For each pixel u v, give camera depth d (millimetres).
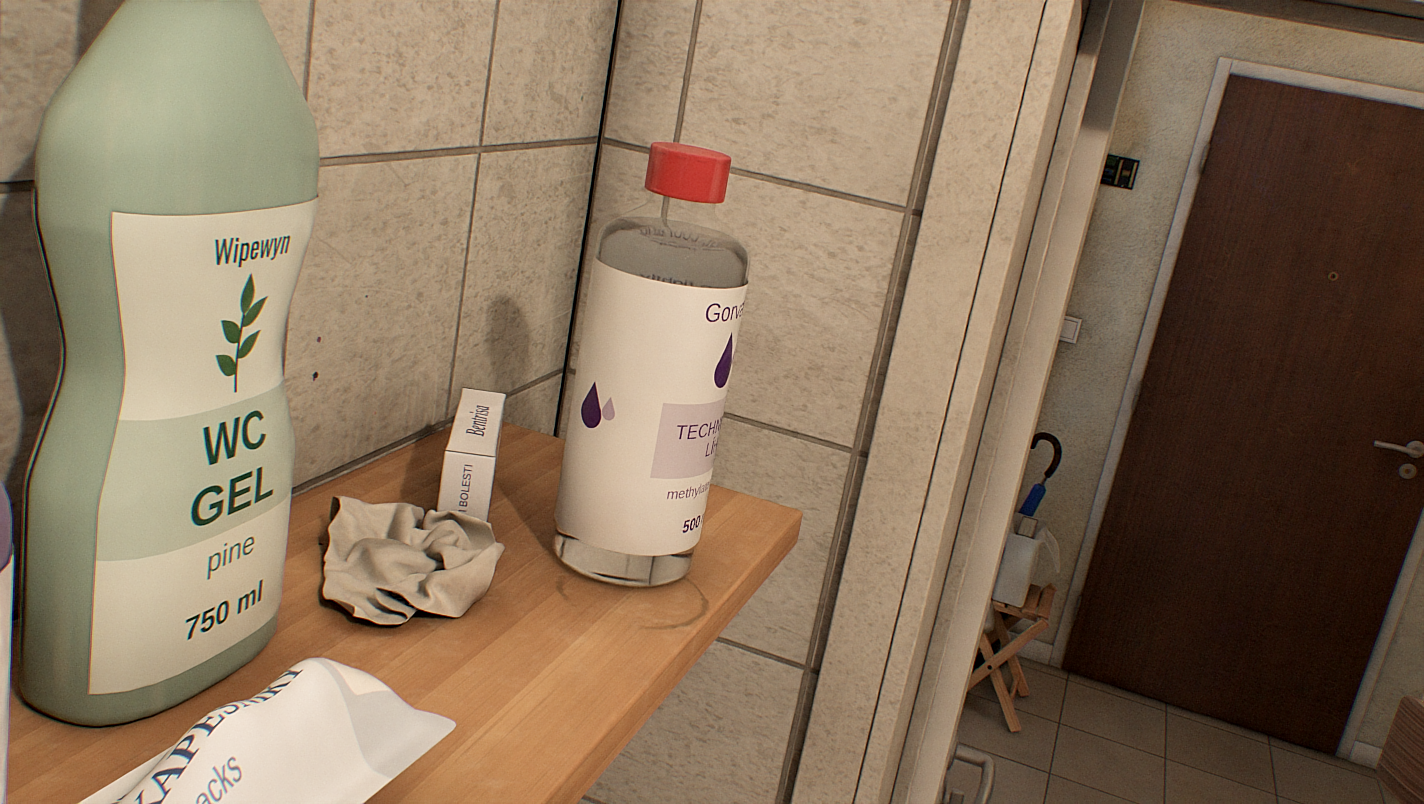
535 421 833
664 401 536
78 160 352
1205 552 4261
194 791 317
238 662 442
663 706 888
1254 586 4233
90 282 364
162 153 356
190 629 413
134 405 380
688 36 782
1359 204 3898
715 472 838
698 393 542
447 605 507
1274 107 3917
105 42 363
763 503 691
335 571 515
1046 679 4422
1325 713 4246
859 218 772
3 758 237
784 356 805
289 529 559
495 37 663
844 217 774
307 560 535
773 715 861
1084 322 4258
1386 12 735
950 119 731
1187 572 4293
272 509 438
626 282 526
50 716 405
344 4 539
